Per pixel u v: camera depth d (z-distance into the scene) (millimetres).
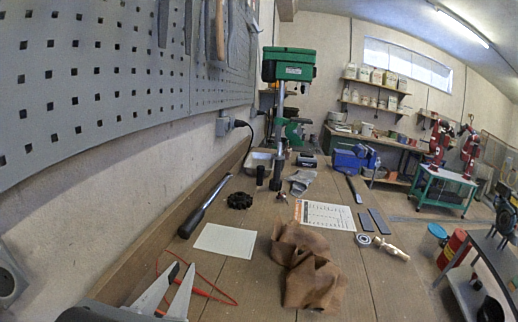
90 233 234
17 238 95
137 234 362
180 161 526
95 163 243
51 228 156
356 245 451
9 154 75
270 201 661
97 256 244
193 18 354
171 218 439
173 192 507
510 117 1371
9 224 85
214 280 353
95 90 181
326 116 3021
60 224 174
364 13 1907
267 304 305
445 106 2248
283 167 940
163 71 316
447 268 839
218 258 412
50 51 94
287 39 2648
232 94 752
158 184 434
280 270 387
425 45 1946
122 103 237
